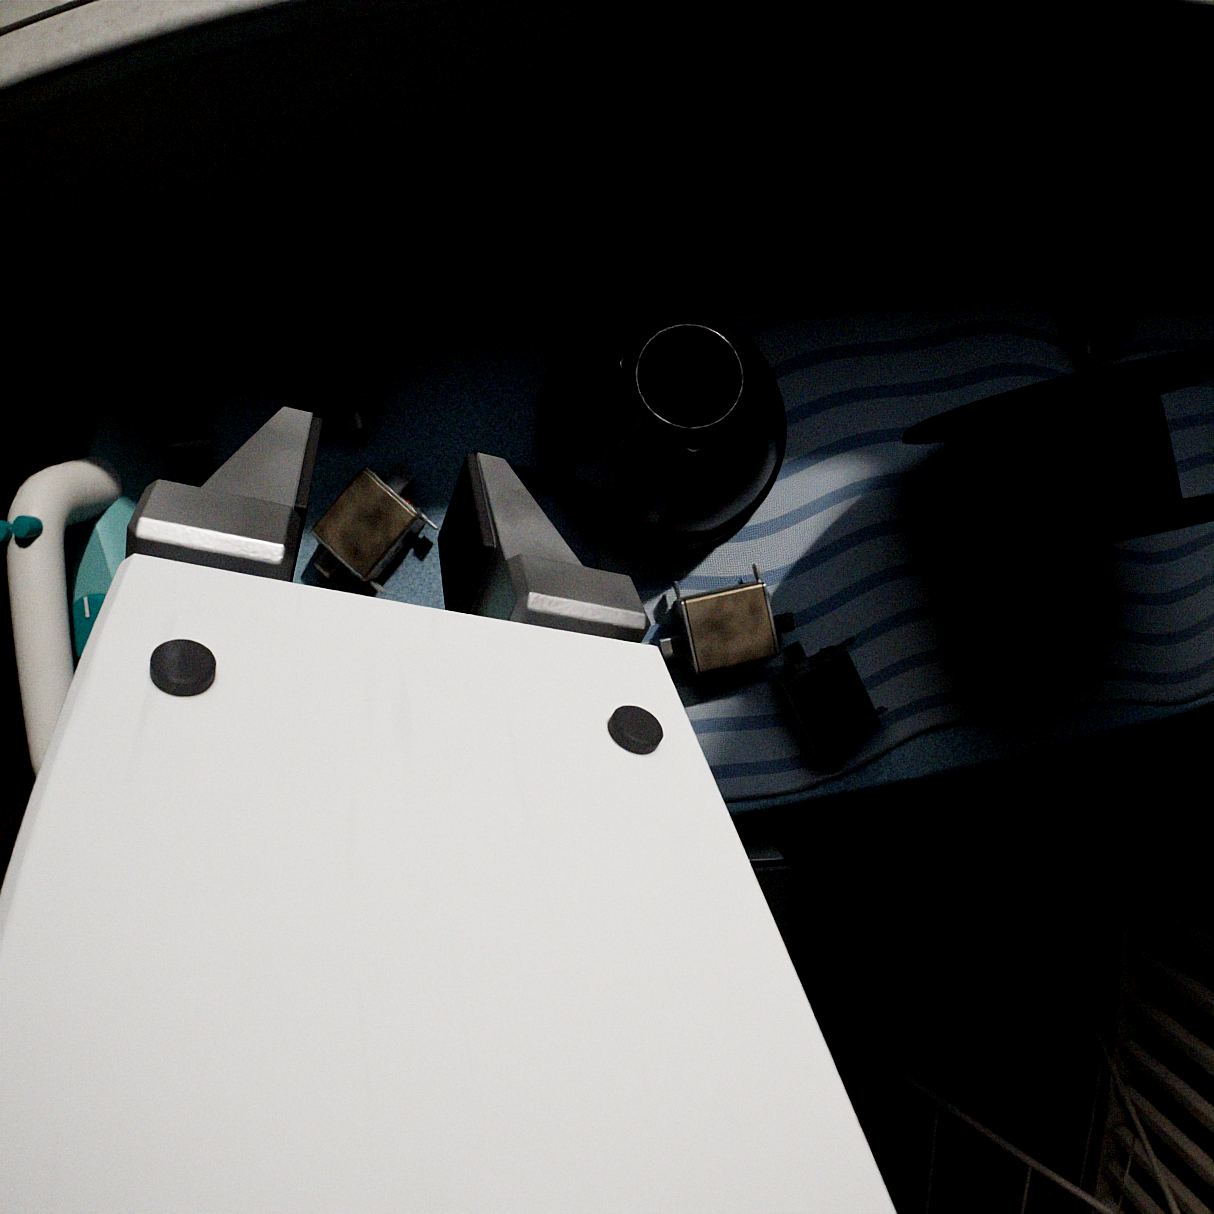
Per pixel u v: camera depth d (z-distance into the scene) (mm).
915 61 367
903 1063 1389
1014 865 1390
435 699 75
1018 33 335
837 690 440
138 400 459
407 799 63
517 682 82
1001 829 1387
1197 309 479
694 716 466
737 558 466
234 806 55
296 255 523
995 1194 1412
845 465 468
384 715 70
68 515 356
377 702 71
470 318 456
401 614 83
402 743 68
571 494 449
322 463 454
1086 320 443
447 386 457
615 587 108
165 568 73
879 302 467
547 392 450
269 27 245
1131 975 1376
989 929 1391
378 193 458
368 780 63
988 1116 1404
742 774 467
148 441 447
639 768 79
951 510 471
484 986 52
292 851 55
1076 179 518
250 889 50
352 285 452
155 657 61
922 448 470
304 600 78
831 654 442
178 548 80
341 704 69
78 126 309
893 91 399
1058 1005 1404
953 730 475
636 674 92
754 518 466
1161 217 588
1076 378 289
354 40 305
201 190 404
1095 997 1409
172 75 295
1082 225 476
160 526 79
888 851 1376
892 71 377
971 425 391
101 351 611
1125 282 444
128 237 434
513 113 393
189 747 58
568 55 346
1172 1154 2093
